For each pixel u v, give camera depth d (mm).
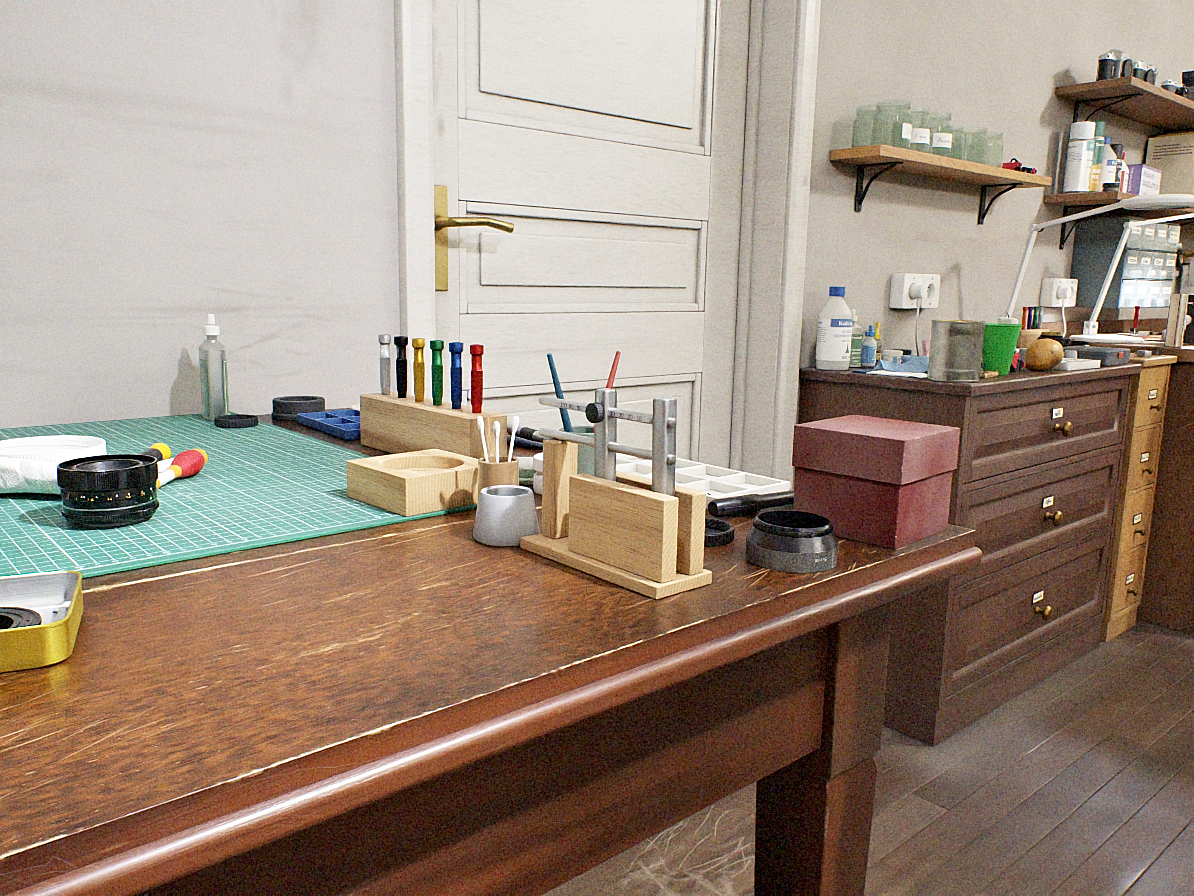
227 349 1219
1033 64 2549
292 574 566
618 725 515
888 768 1809
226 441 994
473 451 852
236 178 1195
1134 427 2374
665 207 1856
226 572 568
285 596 527
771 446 2021
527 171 1623
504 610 511
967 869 1502
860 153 1949
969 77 2340
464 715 402
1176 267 3377
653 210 1836
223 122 1175
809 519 630
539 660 445
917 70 2183
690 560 550
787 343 1981
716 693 570
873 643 671
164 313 1161
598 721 504
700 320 1972
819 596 572
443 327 1555
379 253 1342
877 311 2219
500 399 1671
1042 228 2365
